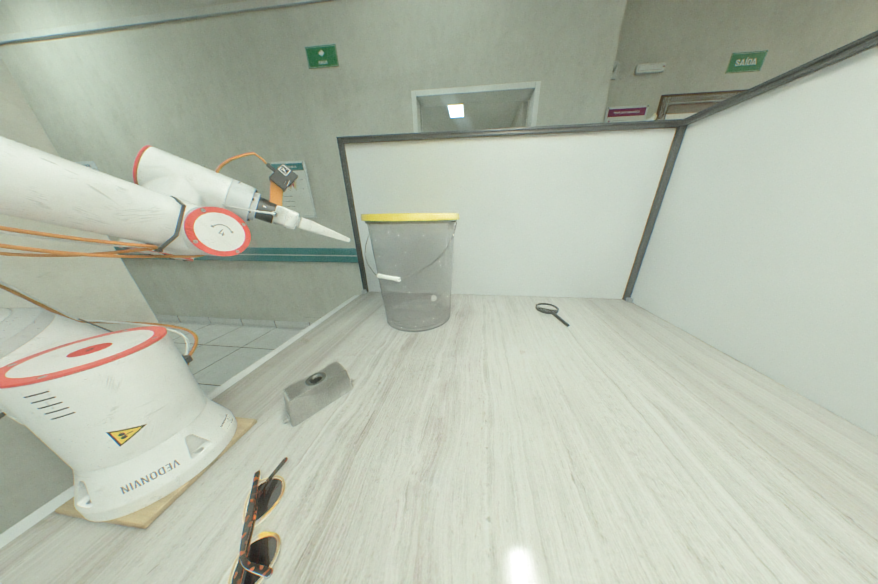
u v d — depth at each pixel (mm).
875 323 359
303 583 218
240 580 210
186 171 359
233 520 264
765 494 284
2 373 216
